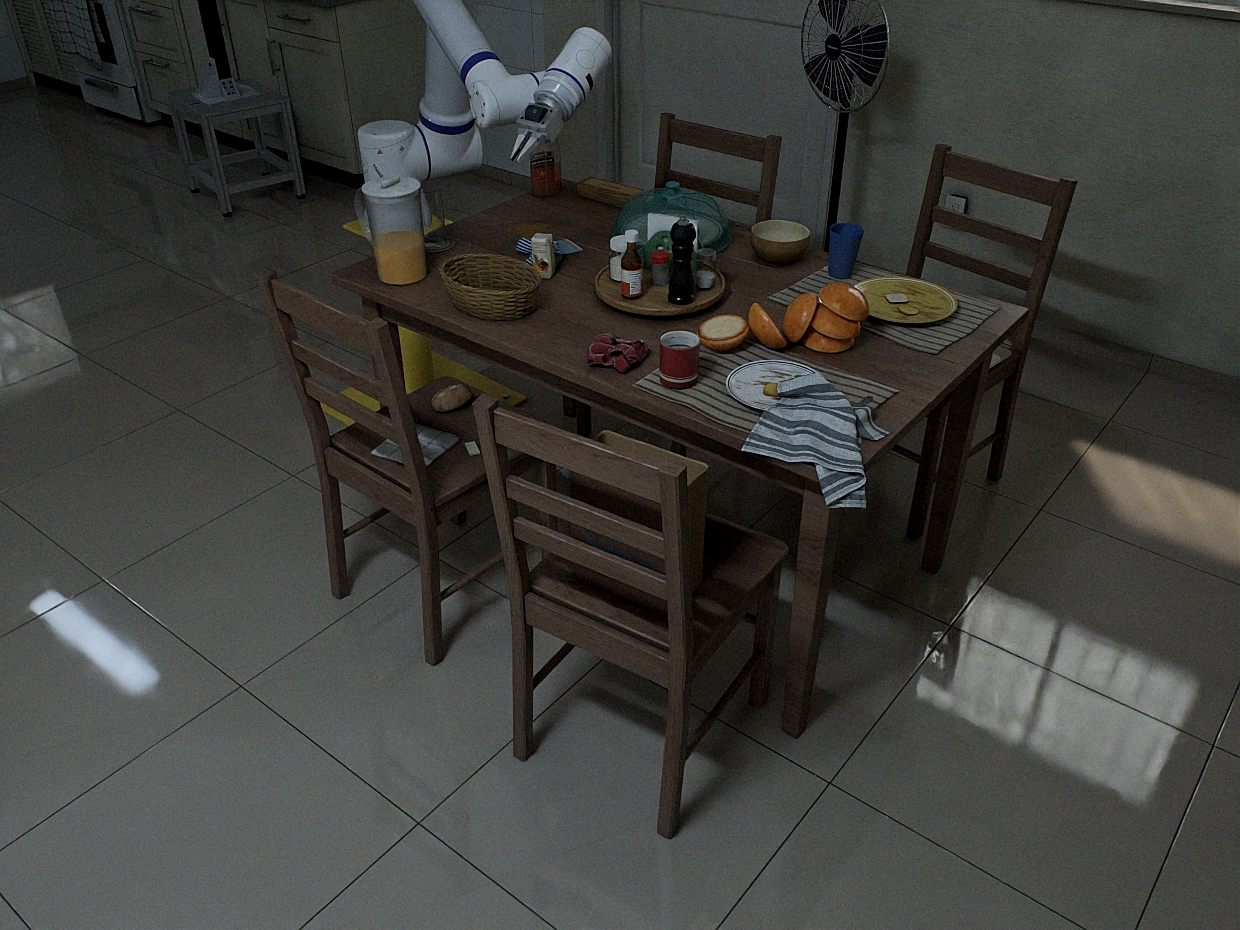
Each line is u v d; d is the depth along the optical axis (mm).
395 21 4866
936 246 2929
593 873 2036
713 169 4512
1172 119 3248
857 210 4071
